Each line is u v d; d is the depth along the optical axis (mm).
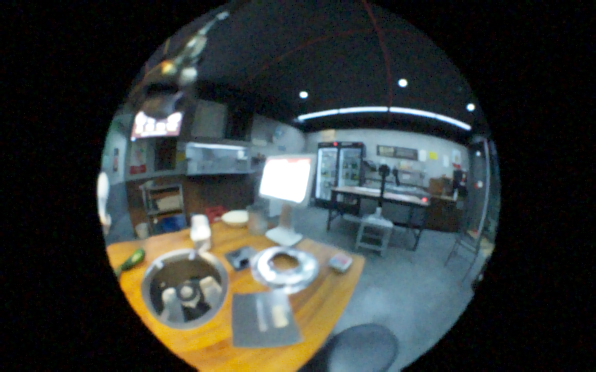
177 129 1281
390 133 2717
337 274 367
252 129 2673
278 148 3468
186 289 231
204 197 2037
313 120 3852
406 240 1679
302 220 2726
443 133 1576
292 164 528
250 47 806
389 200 1572
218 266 337
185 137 1495
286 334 153
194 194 1853
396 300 639
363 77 1357
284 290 297
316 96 2322
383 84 1344
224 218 713
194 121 1545
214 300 200
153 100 75
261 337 135
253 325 163
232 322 154
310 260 425
